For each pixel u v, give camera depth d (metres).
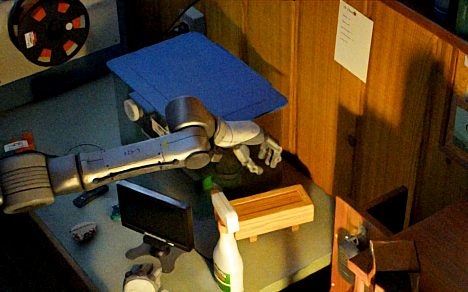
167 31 2.287
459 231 1.696
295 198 2.084
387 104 1.885
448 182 1.841
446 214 1.728
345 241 1.769
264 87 2.090
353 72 1.925
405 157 1.916
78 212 2.107
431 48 1.703
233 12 2.199
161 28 2.547
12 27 2.214
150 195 1.911
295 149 2.258
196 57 2.162
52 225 2.070
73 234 2.011
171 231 1.956
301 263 2.036
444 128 1.750
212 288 1.963
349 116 2.009
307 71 2.061
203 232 2.086
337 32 1.906
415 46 1.736
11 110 2.381
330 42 1.944
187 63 2.141
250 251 2.052
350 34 1.875
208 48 2.199
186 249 1.968
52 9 2.194
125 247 2.034
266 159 1.987
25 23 2.166
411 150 1.889
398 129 1.893
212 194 1.842
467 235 1.690
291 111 2.194
